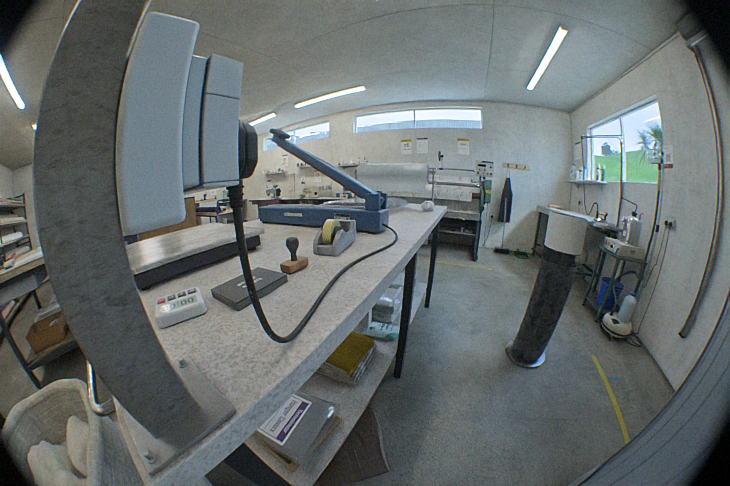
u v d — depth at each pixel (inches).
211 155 3.14
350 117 157.10
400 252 18.69
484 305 67.60
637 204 34.86
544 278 34.97
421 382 39.69
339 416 25.26
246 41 51.43
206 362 5.90
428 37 55.97
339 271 14.15
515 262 106.68
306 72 87.87
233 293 10.17
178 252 12.19
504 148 113.00
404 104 135.22
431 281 66.28
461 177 125.89
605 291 43.49
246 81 85.41
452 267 103.58
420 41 59.65
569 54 33.49
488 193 101.13
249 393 5.07
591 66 31.35
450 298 74.40
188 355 5.81
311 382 31.59
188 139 2.69
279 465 16.37
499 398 31.41
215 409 4.03
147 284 10.06
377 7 41.23
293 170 198.12
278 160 204.20
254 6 33.44
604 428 12.35
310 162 27.99
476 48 56.04
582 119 67.14
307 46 63.93
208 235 17.27
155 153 2.03
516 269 96.74
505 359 41.80
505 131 108.99
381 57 75.62
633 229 32.83
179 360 5.15
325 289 11.61
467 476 17.55
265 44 56.87
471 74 79.34
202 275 13.31
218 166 3.33
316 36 57.39
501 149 114.23
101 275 2.03
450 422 28.86
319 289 12.15
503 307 64.77
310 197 174.93
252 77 82.68
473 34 47.43
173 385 3.29
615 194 49.71
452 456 21.93
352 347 34.73
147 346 2.87
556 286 32.33
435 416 30.79
